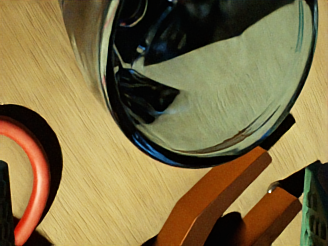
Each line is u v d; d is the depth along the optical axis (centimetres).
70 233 30.7
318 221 14.7
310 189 15.6
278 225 33.3
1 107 28.1
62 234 30.6
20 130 28.0
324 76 34.2
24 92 28.3
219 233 34.0
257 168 32.0
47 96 28.8
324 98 34.6
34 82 28.4
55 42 28.4
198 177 32.7
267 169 34.2
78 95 29.3
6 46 27.6
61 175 29.9
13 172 29.0
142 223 32.1
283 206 33.4
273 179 34.5
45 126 29.1
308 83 34.0
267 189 34.5
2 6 27.2
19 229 29.2
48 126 29.1
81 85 29.3
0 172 15.6
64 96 29.1
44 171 28.8
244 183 31.9
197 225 31.4
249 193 34.1
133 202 31.6
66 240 30.7
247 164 31.9
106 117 30.1
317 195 15.0
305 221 15.8
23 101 28.4
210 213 31.5
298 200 33.4
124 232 31.8
